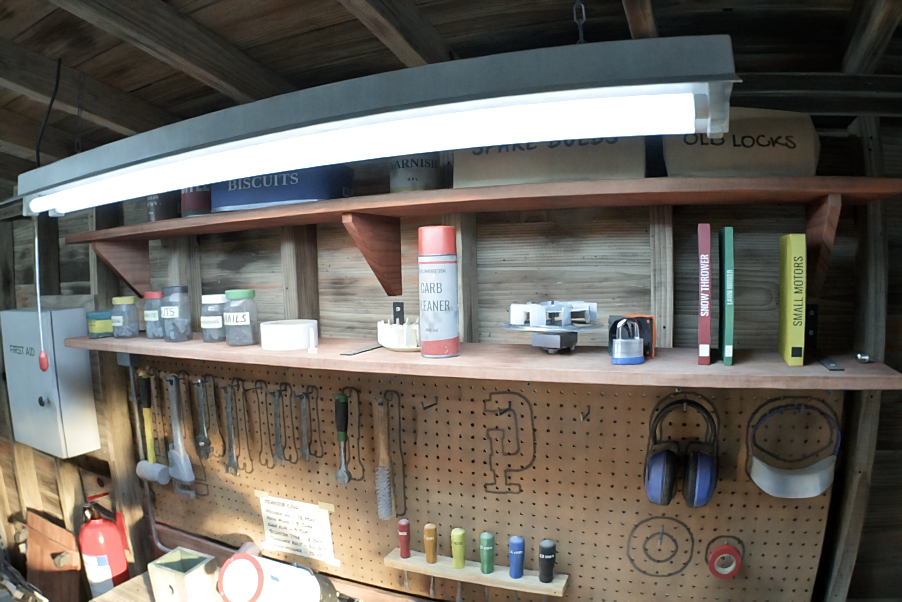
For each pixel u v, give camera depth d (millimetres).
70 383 1605
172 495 1558
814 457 891
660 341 1021
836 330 961
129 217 1707
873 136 822
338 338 1285
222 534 1486
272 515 1397
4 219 1952
